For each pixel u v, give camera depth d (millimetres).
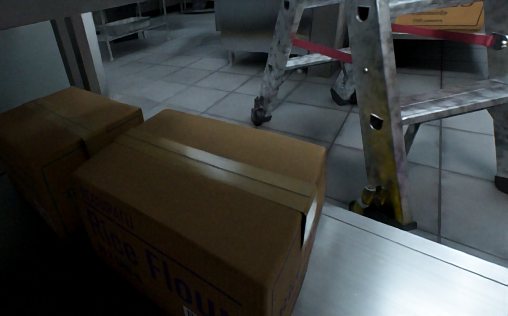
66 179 481
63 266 475
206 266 264
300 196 300
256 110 1208
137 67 2365
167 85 1862
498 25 694
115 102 617
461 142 954
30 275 468
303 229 298
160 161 396
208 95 1616
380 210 685
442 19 1347
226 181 339
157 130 477
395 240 439
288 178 328
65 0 218
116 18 3425
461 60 1587
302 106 1341
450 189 781
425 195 774
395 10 598
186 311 339
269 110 1200
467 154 897
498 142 740
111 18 3388
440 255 408
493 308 342
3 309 422
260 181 330
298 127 1177
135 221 322
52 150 463
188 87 1776
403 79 1463
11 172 619
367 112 666
